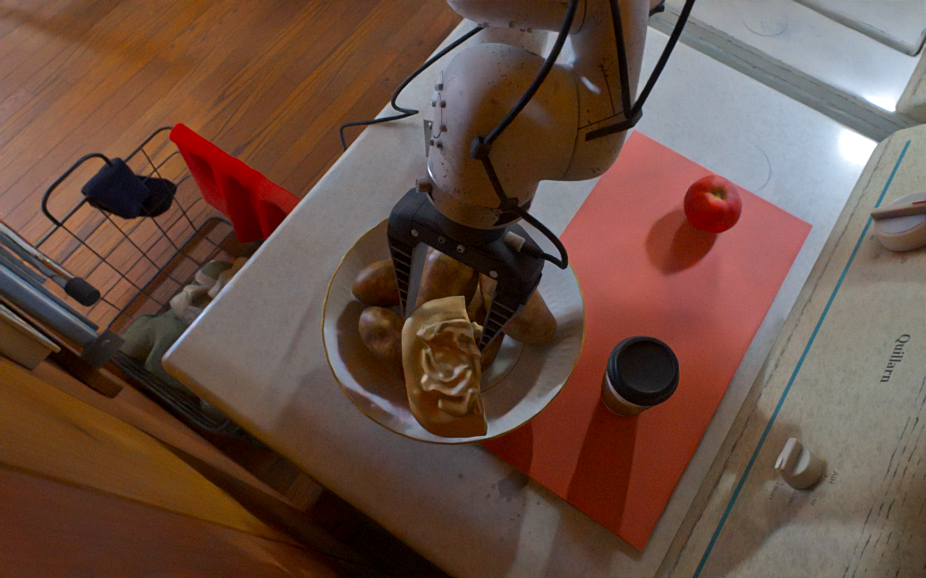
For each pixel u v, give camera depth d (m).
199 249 1.793
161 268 1.758
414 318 0.626
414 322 0.625
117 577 0.218
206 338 0.749
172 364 0.737
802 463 0.598
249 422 0.717
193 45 2.053
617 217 0.821
